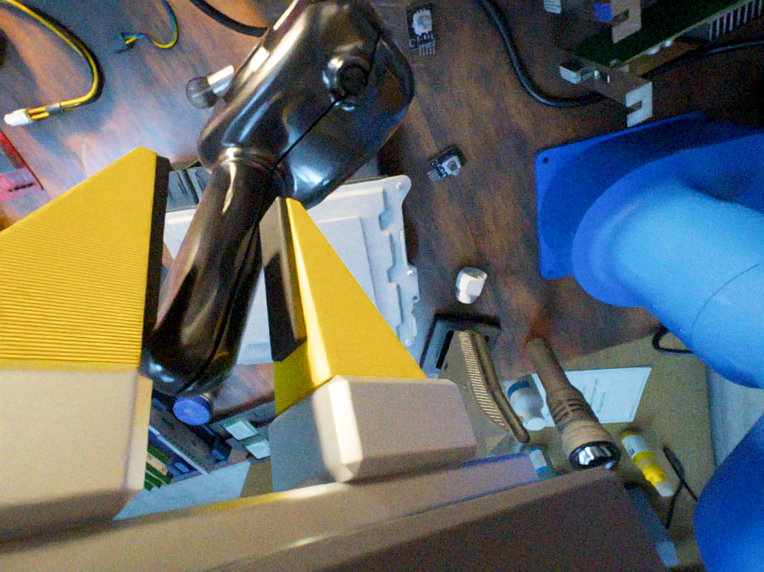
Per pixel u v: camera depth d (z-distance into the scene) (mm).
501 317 419
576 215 287
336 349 52
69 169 346
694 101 303
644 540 53
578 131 317
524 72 291
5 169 339
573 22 278
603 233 281
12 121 314
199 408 467
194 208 321
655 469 702
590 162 300
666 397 724
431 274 393
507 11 276
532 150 326
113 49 291
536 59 291
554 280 392
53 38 294
